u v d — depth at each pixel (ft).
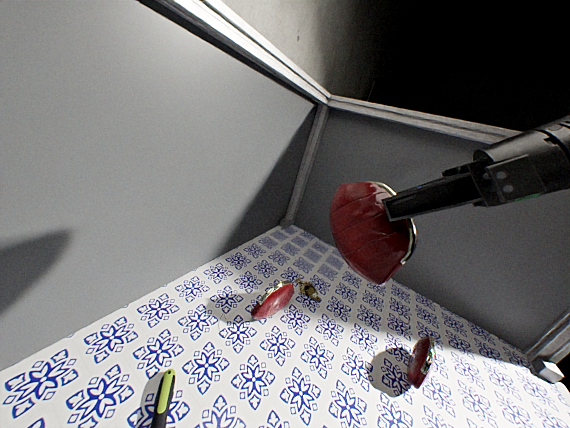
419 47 9.070
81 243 1.027
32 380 0.966
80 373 1.031
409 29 6.278
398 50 6.201
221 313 1.533
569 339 1.771
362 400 1.259
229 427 0.999
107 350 1.146
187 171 1.372
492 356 1.862
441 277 2.291
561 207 1.737
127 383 1.044
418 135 2.179
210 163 1.508
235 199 1.932
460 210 2.100
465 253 2.139
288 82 1.813
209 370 1.189
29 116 0.733
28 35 0.666
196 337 1.333
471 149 1.975
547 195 1.767
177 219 1.463
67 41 0.737
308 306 1.816
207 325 1.423
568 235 1.743
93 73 0.823
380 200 0.762
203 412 1.023
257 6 1.708
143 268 1.391
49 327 1.060
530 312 1.952
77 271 1.063
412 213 0.633
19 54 0.666
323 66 2.970
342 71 3.562
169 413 0.988
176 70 1.070
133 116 0.994
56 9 0.690
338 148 2.653
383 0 3.787
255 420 1.047
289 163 2.552
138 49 0.909
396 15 4.738
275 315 1.642
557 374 1.741
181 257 1.649
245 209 2.144
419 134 2.173
